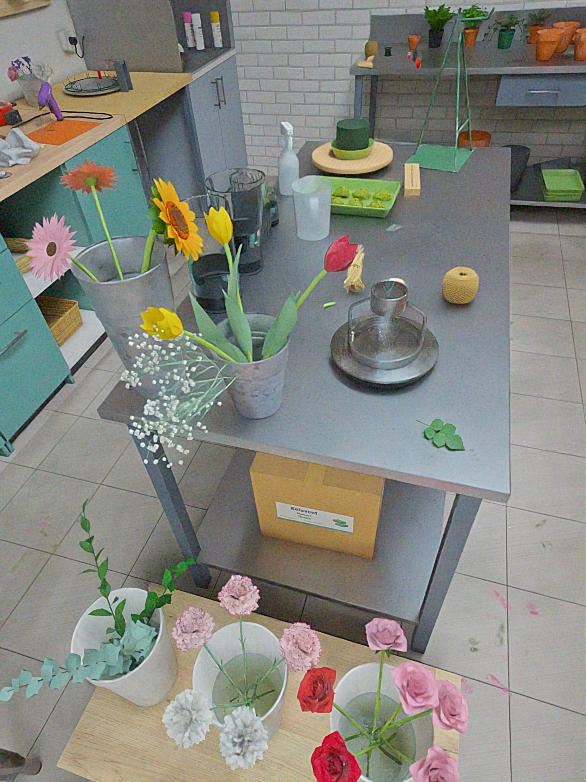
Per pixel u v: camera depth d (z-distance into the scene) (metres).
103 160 2.316
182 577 1.670
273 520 1.455
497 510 1.783
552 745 1.303
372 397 0.992
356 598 1.387
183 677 1.309
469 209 1.550
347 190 1.672
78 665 0.967
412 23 3.153
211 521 1.587
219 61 3.345
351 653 1.326
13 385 2.025
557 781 1.254
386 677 1.050
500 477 0.841
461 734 1.325
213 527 1.571
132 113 2.457
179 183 3.445
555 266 2.891
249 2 3.350
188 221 0.872
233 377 0.858
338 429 0.937
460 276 1.164
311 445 0.913
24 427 2.200
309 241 1.467
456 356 1.066
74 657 0.968
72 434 2.164
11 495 1.953
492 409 0.952
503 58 2.793
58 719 1.404
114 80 2.786
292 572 1.451
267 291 1.289
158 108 3.134
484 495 0.838
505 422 0.927
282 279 1.327
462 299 1.178
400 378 0.981
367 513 1.298
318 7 3.259
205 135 3.327
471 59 2.829
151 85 2.767
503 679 1.409
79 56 2.950
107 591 1.125
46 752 1.353
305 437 0.927
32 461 2.068
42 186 2.198
